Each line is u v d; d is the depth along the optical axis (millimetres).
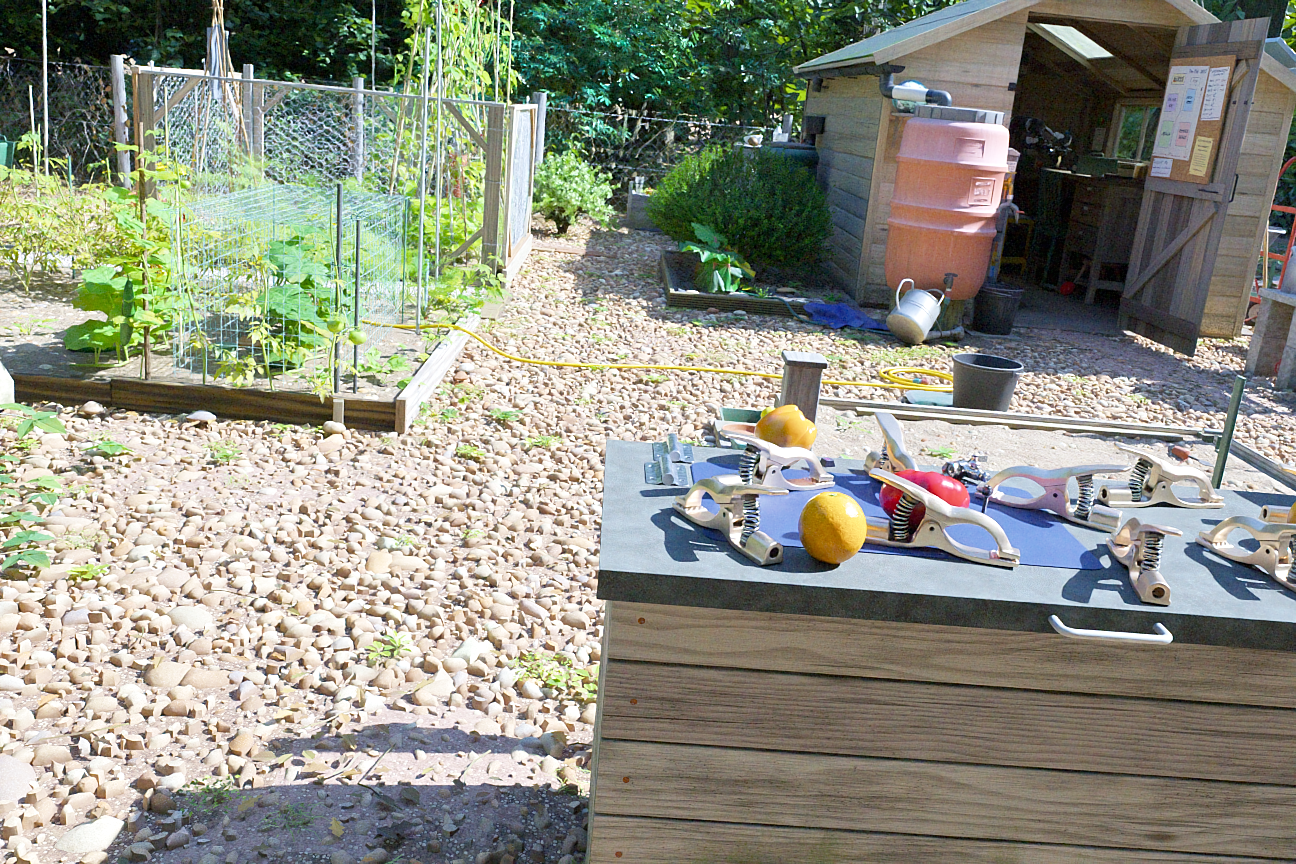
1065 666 1326
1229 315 7035
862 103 7254
